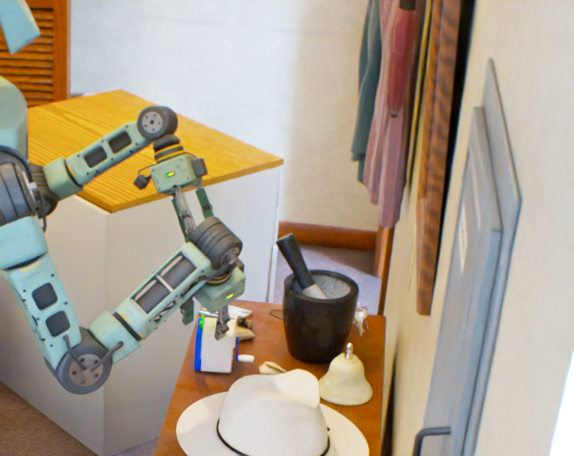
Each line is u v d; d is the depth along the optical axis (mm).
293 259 2519
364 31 3218
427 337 1850
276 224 3737
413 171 2839
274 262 3800
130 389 3651
